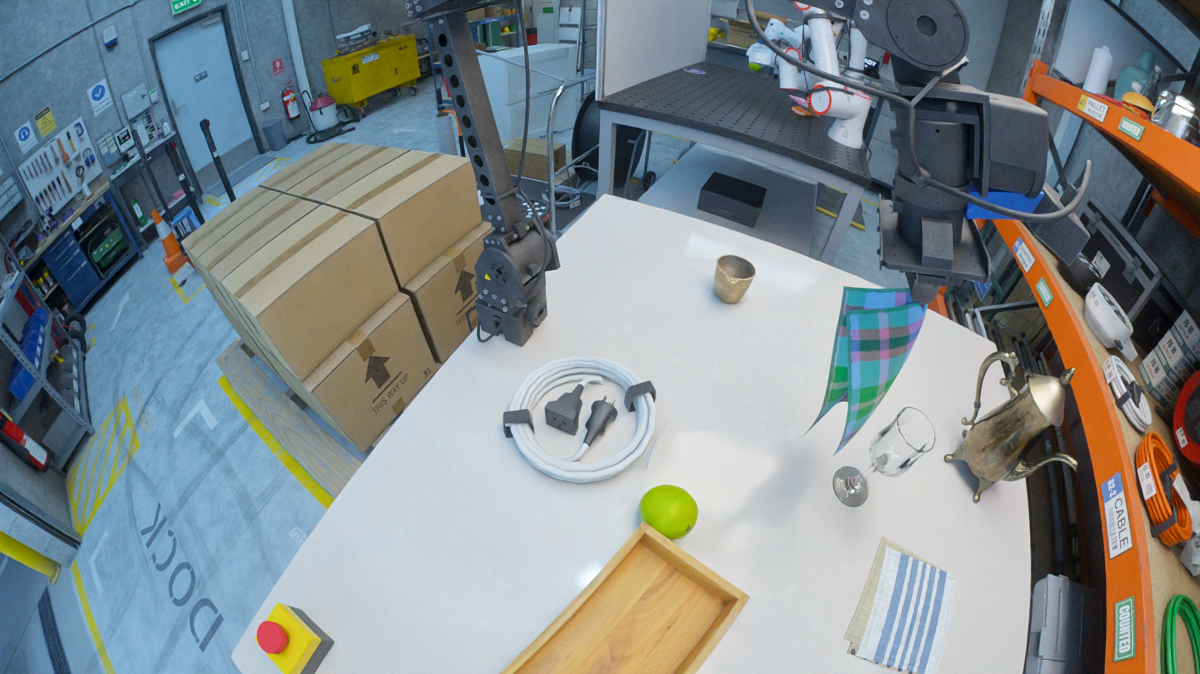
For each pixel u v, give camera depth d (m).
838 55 2.517
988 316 1.346
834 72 1.057
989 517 0.427
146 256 2.309
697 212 1.904
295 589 0.379
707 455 0.538
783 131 1.234
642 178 2.413
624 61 1.366
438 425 0.560
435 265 1.218
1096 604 0.243
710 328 0.696
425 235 1.150
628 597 0.406
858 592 0.394
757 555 0.443
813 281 0.798
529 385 0.573
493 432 0.557
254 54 2.798
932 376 0.629
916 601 0.366
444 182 1.126
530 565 0.438
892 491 0.484
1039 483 0.737
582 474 0.483
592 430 0.533
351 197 1.052
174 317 1.737
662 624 0.384
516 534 0.463
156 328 1.673
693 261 0.821
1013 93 1.495
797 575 0.420
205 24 2.017
